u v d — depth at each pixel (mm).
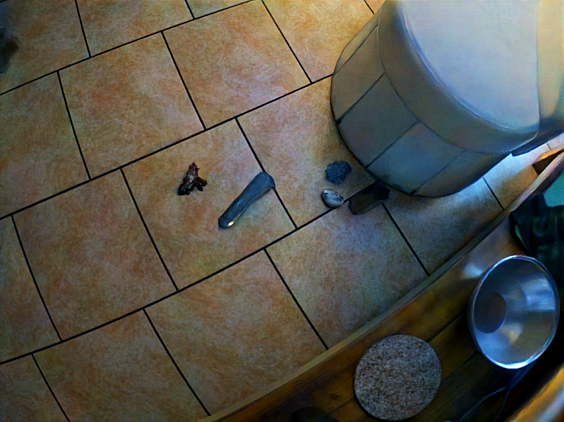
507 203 1137
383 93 905
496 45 813
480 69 772
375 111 948
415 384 631
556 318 677
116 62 1013
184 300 776
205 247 855
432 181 989
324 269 907
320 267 907
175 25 1126
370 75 945
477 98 750
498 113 750
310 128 1089
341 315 857
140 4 1123
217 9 1193
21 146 813
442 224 1049
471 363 685
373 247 968
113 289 734
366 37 1004
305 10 1285
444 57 772
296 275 882
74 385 578
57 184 806
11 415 463
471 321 638
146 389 635
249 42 1168
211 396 673
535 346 651
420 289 777
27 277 668
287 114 1090
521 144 813
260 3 1250
